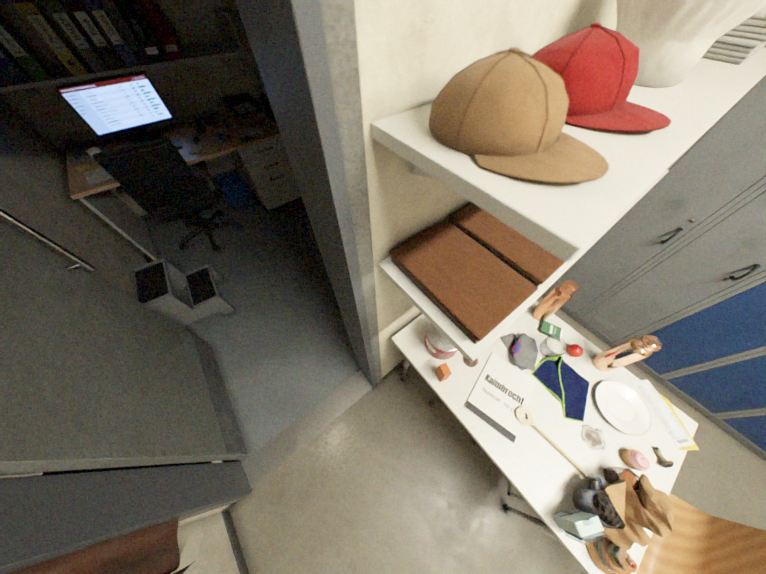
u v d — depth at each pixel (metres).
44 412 0.634
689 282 1.300
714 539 0.875
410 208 0.579
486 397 0.958
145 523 0.749
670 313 1.437
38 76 1.521
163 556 0.782
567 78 0.352
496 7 0.378
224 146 2.043
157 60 1.788
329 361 1.755
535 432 0.898
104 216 1.835
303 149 0.395
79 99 1.722
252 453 1.438
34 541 0.526
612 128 0.351
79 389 0.748
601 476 0.827
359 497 1.332
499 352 1.070
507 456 0.855
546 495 0.797
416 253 0.619
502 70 0.267
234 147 2.039
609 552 0.680
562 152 0.294
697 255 1.224
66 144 1.843
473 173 0.292
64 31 1.482
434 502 1.325
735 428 1.477
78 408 0.715
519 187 0.277
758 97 0.890
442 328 0.541
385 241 0.602
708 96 0.452
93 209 1.773
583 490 0.769
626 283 1.538
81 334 0.861
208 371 1.546
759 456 1.462
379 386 1.662
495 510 1.310
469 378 1.005
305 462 1.417
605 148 0.332
